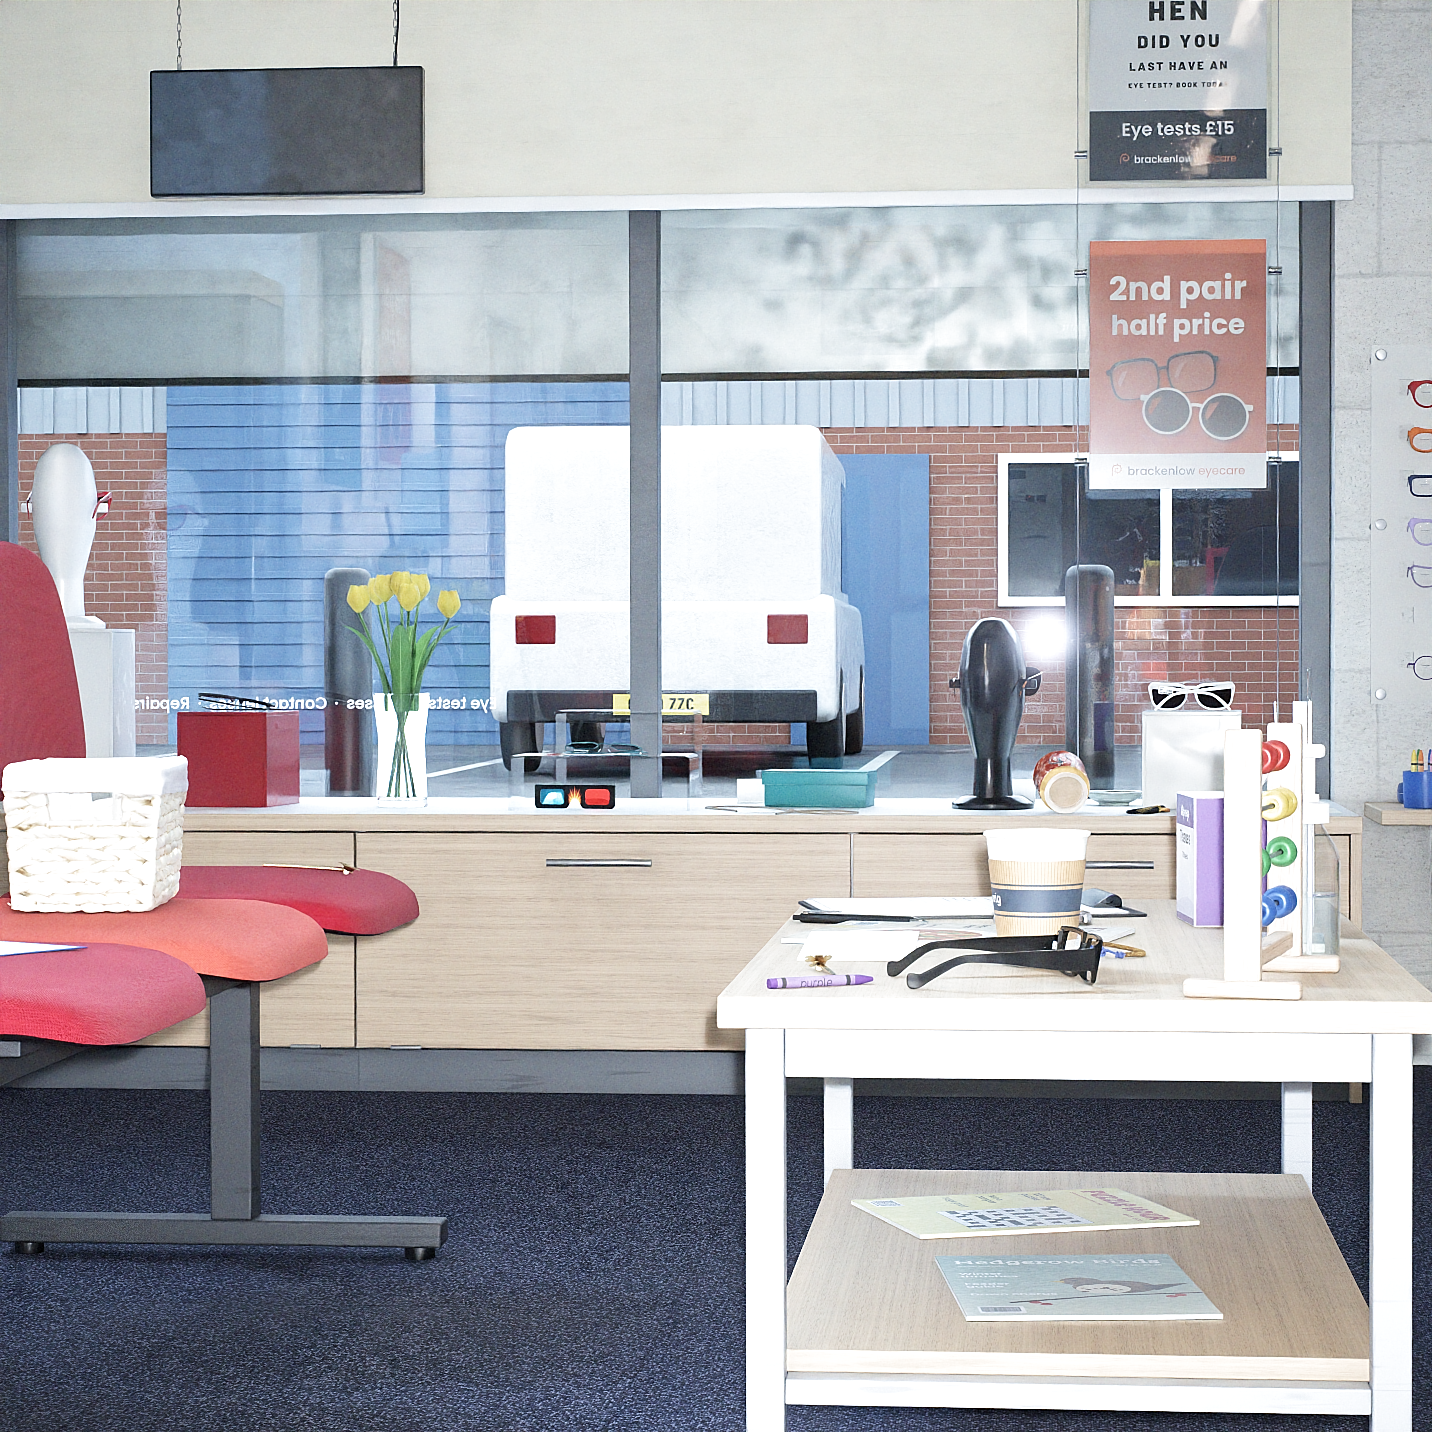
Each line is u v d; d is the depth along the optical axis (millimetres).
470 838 5589
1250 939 2647
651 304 6154
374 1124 5244
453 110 6074
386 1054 5634
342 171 6011
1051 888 2902
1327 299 6043
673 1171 4769
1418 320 5941
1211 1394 2674
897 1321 2842
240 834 5624
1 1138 5103
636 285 6156
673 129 6039
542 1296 3855
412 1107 5437
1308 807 2931
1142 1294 2931
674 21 6035
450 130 6075
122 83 6128
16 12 6143
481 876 5588
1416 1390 3359
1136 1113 5349
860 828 5522
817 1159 4878
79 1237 4114
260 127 6023
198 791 5864
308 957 3479
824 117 6014
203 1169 4796
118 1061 5676
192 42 6115
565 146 6057
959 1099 5519
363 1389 3374
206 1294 3871
